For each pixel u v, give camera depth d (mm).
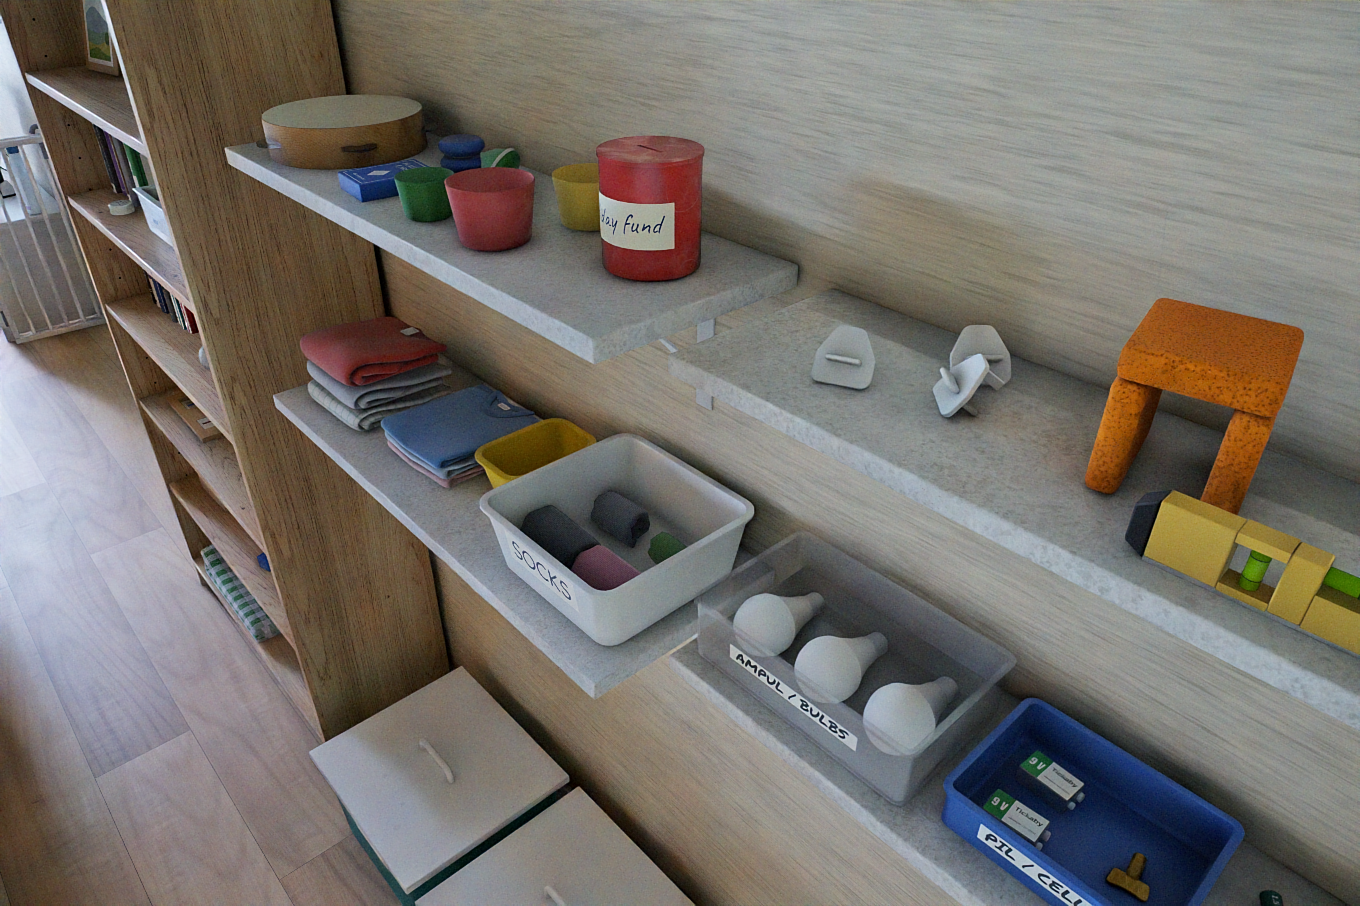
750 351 711
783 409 635
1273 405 471
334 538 1678
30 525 2605
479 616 1801
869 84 719
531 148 1092
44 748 1944
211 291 1356
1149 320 529
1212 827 686
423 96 1237
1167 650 704
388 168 1035
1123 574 487
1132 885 669
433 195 918
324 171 1093
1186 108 559
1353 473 563
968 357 653
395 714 1744
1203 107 552
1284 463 580
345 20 1324
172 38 1194
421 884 1468
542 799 1602
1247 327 521
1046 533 517
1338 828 652
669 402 1071
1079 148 616
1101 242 628
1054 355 685
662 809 1494
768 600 852
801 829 1196
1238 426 485
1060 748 770
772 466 974
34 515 2646
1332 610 434
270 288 1414
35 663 2152
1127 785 731
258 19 1254
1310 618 443
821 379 664
